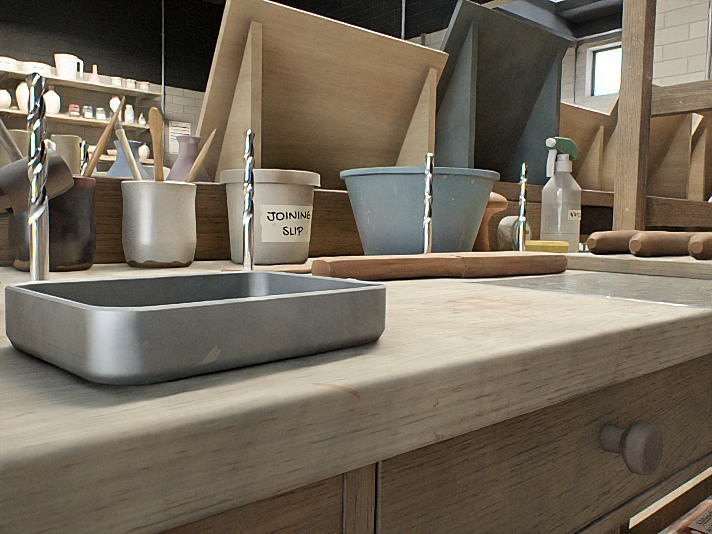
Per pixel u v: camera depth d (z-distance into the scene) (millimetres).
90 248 609
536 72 1373
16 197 486
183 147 840
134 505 152
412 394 215
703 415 516
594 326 319
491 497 326
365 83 1052
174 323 189
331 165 1108
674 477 485
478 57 1243
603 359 304
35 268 351
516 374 256
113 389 185
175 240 653
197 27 5826
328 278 294
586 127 1578
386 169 755
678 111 1153
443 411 227
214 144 947
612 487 416
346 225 936
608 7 5627
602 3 5529
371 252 823
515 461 338
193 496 162
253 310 211
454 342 269
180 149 842
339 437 194
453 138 1206
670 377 467
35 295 212
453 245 792
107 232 705
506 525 337
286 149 1031
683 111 1149
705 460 526
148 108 5571
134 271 608
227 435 168
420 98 1121
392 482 276
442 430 227
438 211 767
